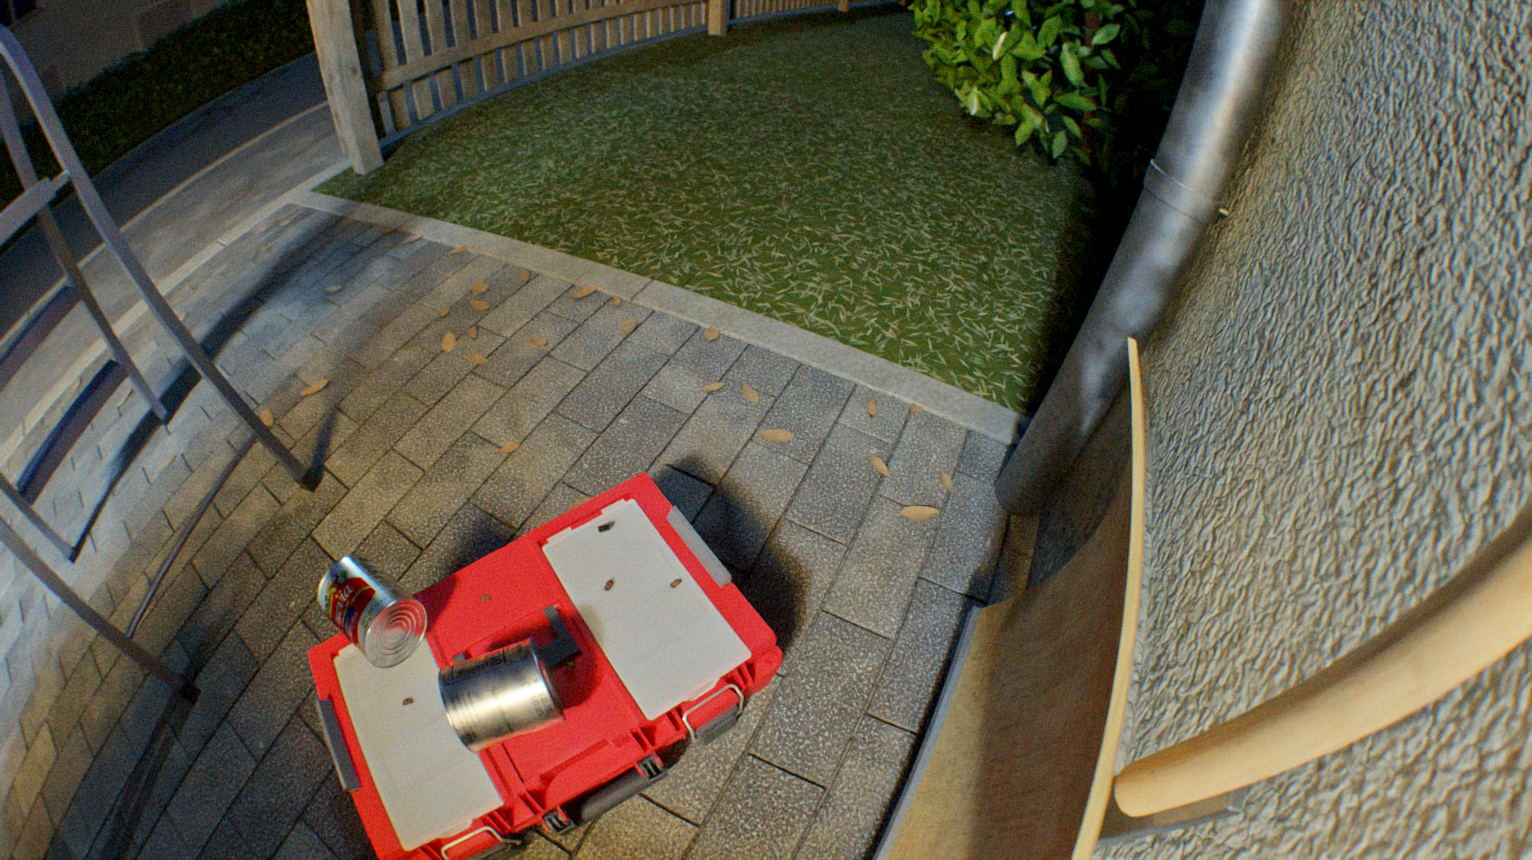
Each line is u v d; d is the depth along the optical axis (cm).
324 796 46.0
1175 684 28.0
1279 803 13.9
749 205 136.1
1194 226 40.7
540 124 181.6
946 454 85.5
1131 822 19.7
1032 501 75.1
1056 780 28.3
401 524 72.0
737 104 197.4
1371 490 15.8
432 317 102.8
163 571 47.7
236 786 43.3
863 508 78.4
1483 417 8.8
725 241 123.5
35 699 36.4
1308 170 25.0
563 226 127.1
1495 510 7.5
